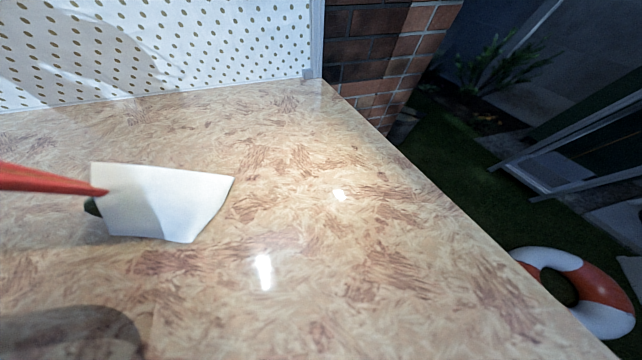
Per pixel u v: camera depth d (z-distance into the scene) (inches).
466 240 10.72
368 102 35.83
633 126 44.31
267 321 8.36
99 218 11.24
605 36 51.99
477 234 10.94
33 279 9.24
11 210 11.48
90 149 14.75
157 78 18.40
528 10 62.97
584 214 48.62
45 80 16.09
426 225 11.24
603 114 34.55
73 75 16.32
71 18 13.35
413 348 7.88
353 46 25.10
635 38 48.30
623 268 40.89
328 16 21.23
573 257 37.10
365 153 14.88
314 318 8.45
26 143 15.06
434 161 60.09
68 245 10.25
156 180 9.74
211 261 9.85
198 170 13.60
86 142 15.22
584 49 55.83
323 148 15.17
